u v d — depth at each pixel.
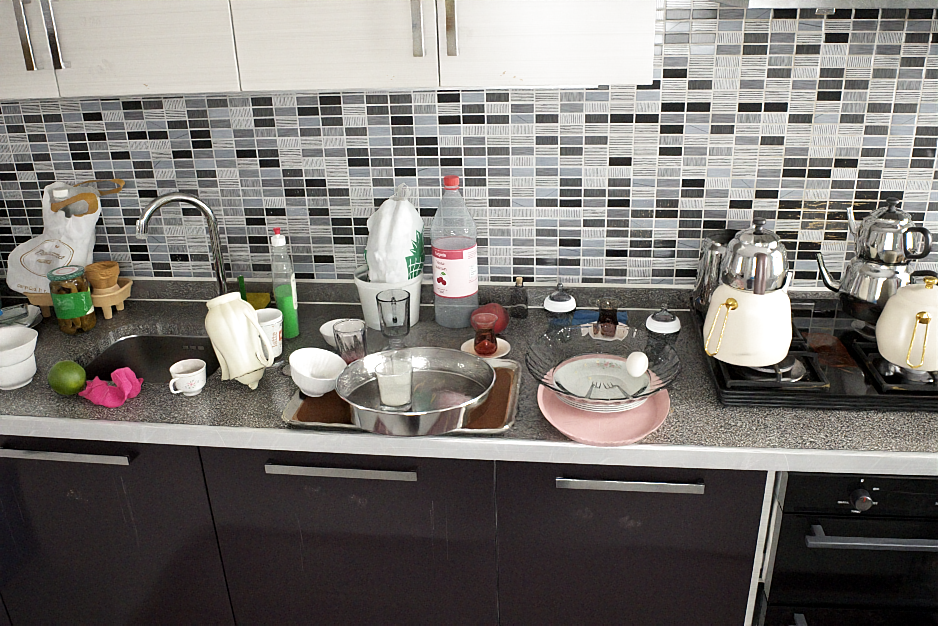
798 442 1.389
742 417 1.474
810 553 1.427
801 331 1.719
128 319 2.004
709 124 1.784
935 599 1.434
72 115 1.965
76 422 1.530
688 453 1.384
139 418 1.539
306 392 1.573
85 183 2.034
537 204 1.908
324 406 1.555
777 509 1.438
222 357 1.654
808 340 1.676
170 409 1.569
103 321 1.997
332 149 1.917
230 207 2.010
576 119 1.818
